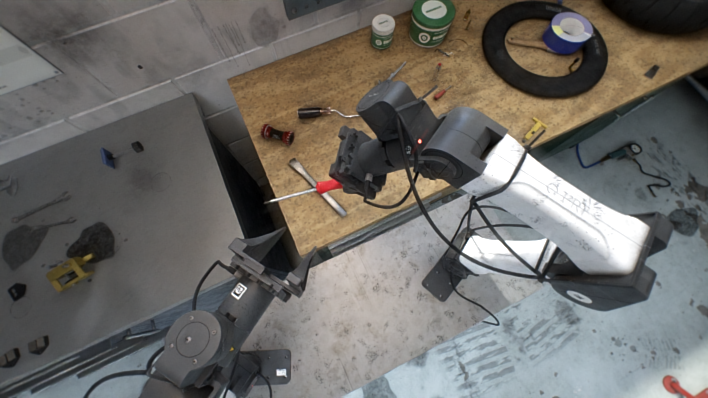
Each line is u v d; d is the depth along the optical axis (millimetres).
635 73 942
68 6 616
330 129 891
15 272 767
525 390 1417
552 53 972
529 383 1426
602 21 1014
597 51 945
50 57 685
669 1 905
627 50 972
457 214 776
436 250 747
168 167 858
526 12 1004
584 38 912
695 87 1811
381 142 410
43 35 641
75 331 719
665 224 301
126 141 888
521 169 307
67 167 862
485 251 531
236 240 391
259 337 687
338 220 800
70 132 880
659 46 975
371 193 487
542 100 914
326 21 941
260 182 1722
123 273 762
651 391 1409
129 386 1445
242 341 378
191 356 294
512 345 1480
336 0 859
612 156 1777
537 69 952
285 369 656
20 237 797
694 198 1714
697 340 1476
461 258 580
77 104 813
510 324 1511
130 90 846
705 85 1964
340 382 656
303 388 653
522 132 879
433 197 884
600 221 299
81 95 796
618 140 1841
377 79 948
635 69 947
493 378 1435
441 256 740
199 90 953
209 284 750
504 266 491
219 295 1083
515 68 928
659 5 916
